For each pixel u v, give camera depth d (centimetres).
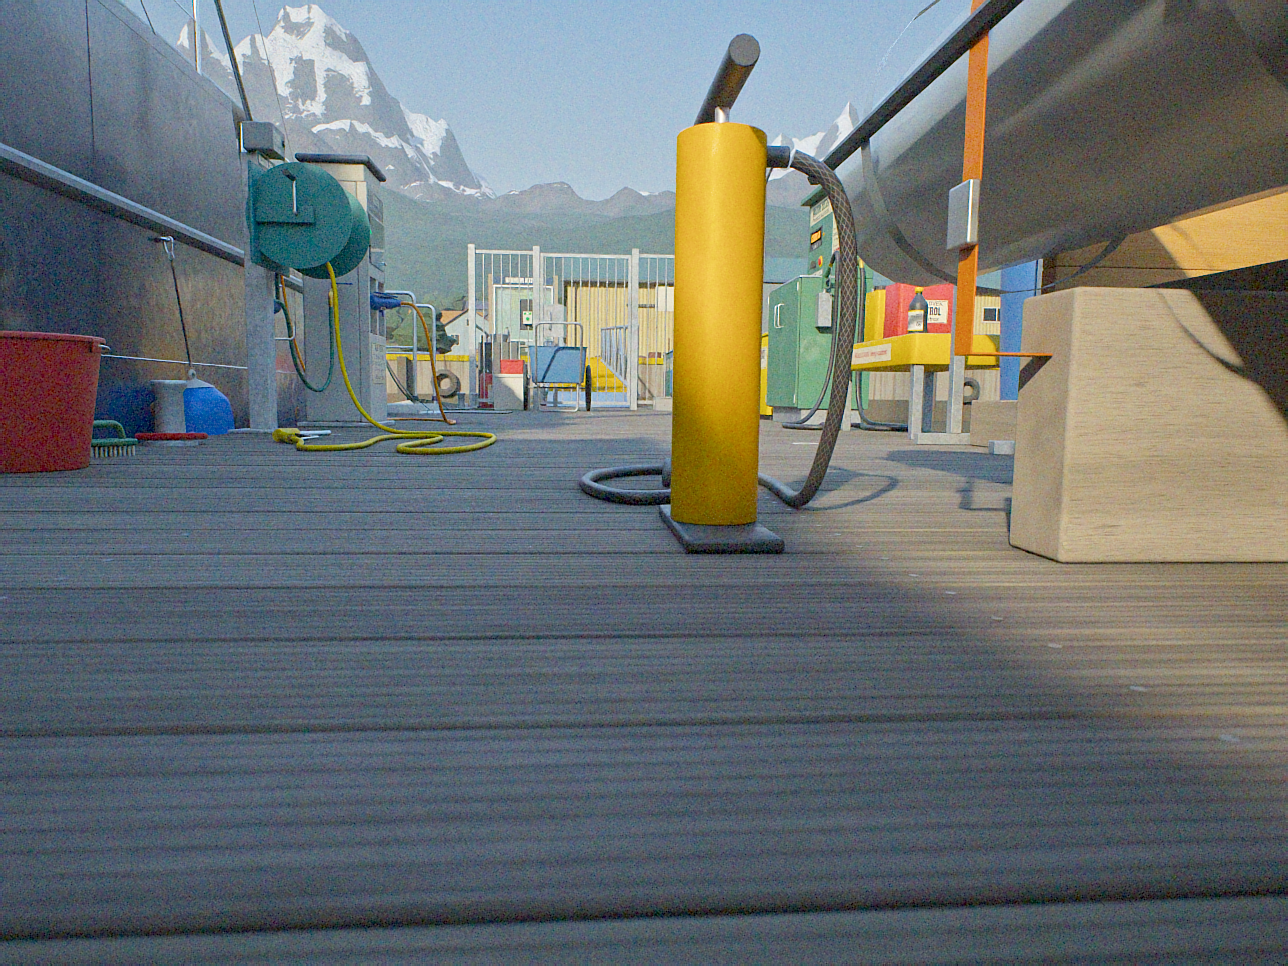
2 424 155.1
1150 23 63.9
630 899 26.4
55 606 61.1
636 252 1071.7
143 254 341.7
